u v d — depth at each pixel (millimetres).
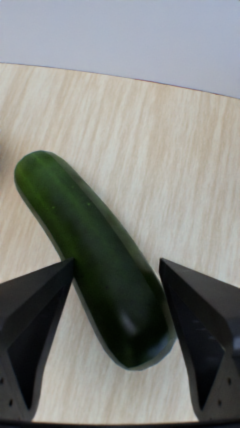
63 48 196
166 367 164
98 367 165
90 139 203
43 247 185
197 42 164
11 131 208
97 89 213
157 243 182
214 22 147
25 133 207
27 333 104
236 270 176
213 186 190
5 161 202
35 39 191
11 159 202
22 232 188
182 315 113
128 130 203
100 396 161
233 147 197
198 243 181
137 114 206
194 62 182
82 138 203
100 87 214
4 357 68
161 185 192
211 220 185
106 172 196
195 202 188
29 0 156
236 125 201
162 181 193
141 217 187
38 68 222
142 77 210
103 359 166
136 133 202
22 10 165
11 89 218
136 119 205
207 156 196
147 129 203
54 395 162
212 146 198
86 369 165
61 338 170
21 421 54
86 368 165
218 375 74
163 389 160
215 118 203
